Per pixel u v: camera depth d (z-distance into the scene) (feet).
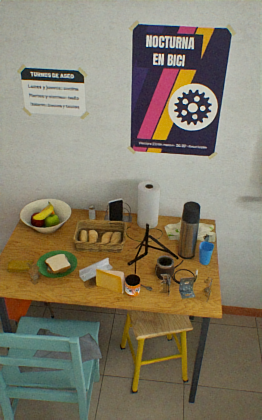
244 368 8.080
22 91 6.757
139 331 6.887
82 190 7.733
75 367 5.453
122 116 6.819
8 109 6.963
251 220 7.713
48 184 7.737
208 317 6.170
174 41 6.069
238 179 7.254
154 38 6.075
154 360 7.348
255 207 7.543
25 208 7.409
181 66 6.261
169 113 6.701
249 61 6.120
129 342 7.795
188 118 6.715
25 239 7.147
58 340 5.095
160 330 6.911
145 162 7.258
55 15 6.043
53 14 6.038
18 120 7.058
